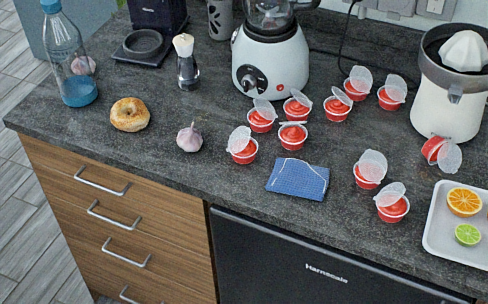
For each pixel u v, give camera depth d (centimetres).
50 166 141.7
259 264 125.2
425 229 104.1
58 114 131.9
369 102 131.2
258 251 121.6
